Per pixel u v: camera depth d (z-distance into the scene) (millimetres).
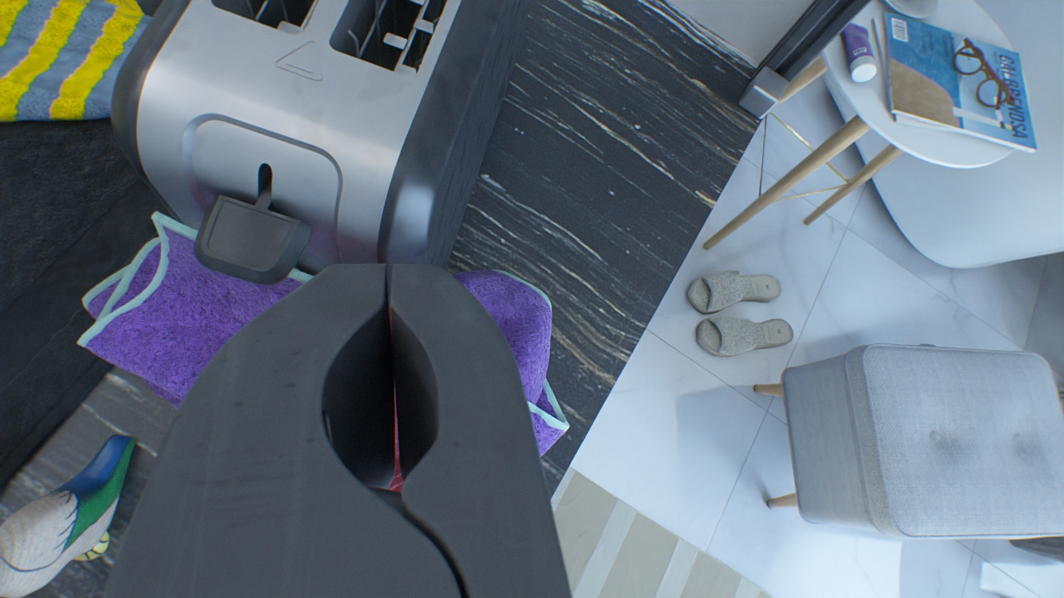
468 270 410
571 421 393
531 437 98
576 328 415
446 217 301
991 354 1041
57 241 354
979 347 1508
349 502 84
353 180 229
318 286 134
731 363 1336
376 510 84
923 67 932
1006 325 1551
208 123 224
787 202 1516
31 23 384
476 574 78
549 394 391
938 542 1313
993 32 1020
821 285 1459
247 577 75
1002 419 989
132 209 369
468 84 257
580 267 430
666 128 487
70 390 331
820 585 1223
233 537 78
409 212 238
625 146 472
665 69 507
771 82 493
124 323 320
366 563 78
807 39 467
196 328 330
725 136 499
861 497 971
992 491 942
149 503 81
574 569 1120
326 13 242
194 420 93
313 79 231
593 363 409
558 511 1148
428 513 85
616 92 487
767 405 1324
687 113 497
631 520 1172
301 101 227
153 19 233
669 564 1163
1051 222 1193
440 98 244
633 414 1248
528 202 437
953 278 1560
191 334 328
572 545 1133
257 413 95
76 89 369
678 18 529
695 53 520
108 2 407
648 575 1147
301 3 320
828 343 1411
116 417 336
